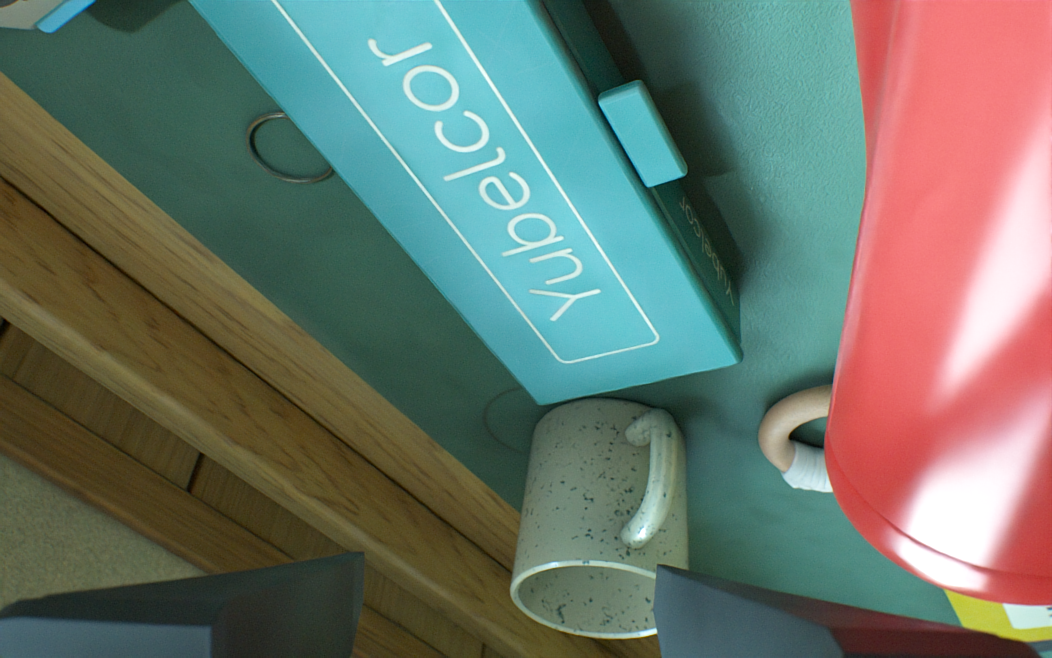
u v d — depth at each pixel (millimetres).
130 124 364
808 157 343
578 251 340
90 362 412
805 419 434
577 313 365
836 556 560
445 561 565
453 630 582
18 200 395
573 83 287
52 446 395
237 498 471
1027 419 126
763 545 559
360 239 399
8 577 372
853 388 157
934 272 122
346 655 182
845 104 324
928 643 125
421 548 550
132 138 369
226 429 454
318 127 309
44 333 399
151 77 346
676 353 378
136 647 119
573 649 656
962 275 118
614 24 310
